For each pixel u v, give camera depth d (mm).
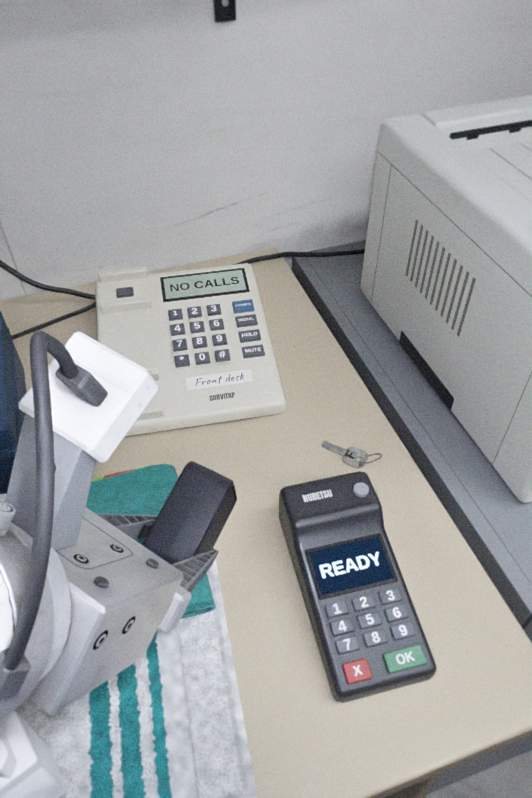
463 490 613
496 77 819
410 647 457
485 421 613
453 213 580
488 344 577
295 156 803
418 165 617
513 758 1087
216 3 646
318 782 423
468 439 659
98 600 232
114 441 224
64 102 669
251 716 452
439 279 631
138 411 229
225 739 438
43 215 748
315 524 503
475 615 504
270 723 449
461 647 486
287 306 788
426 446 653
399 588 486
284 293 807
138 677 468
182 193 787
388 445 628
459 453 646
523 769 1076
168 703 455
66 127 687
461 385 640
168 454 622
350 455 616
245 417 645
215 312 700
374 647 460
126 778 421
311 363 714
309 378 696
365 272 797
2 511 211
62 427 217
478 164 590
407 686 466
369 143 825
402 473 604
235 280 732
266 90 731
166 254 840
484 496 608
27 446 226
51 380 225
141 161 741
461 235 576
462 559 539
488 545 571
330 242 917
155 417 626
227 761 428
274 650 485
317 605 477
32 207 736
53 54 635
